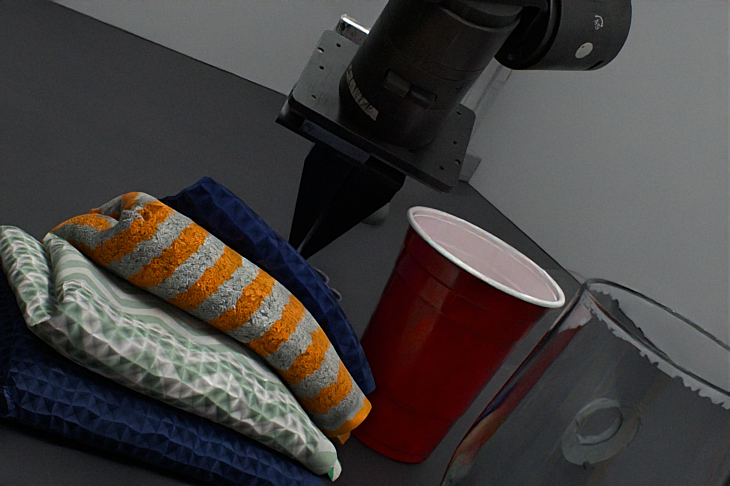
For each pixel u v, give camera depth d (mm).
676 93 1152
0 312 490
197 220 546
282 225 848
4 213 615
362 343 589
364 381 559
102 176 746
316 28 1269
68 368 450
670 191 1124
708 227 1075
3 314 488
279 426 476
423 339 557
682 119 1136
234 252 516
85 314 439
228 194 543
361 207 633
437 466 604
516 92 1350
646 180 1152
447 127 631
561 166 1256
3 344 470
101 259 500
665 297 1094
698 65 1139
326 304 554
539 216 1262
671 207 1117
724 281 1045
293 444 480
